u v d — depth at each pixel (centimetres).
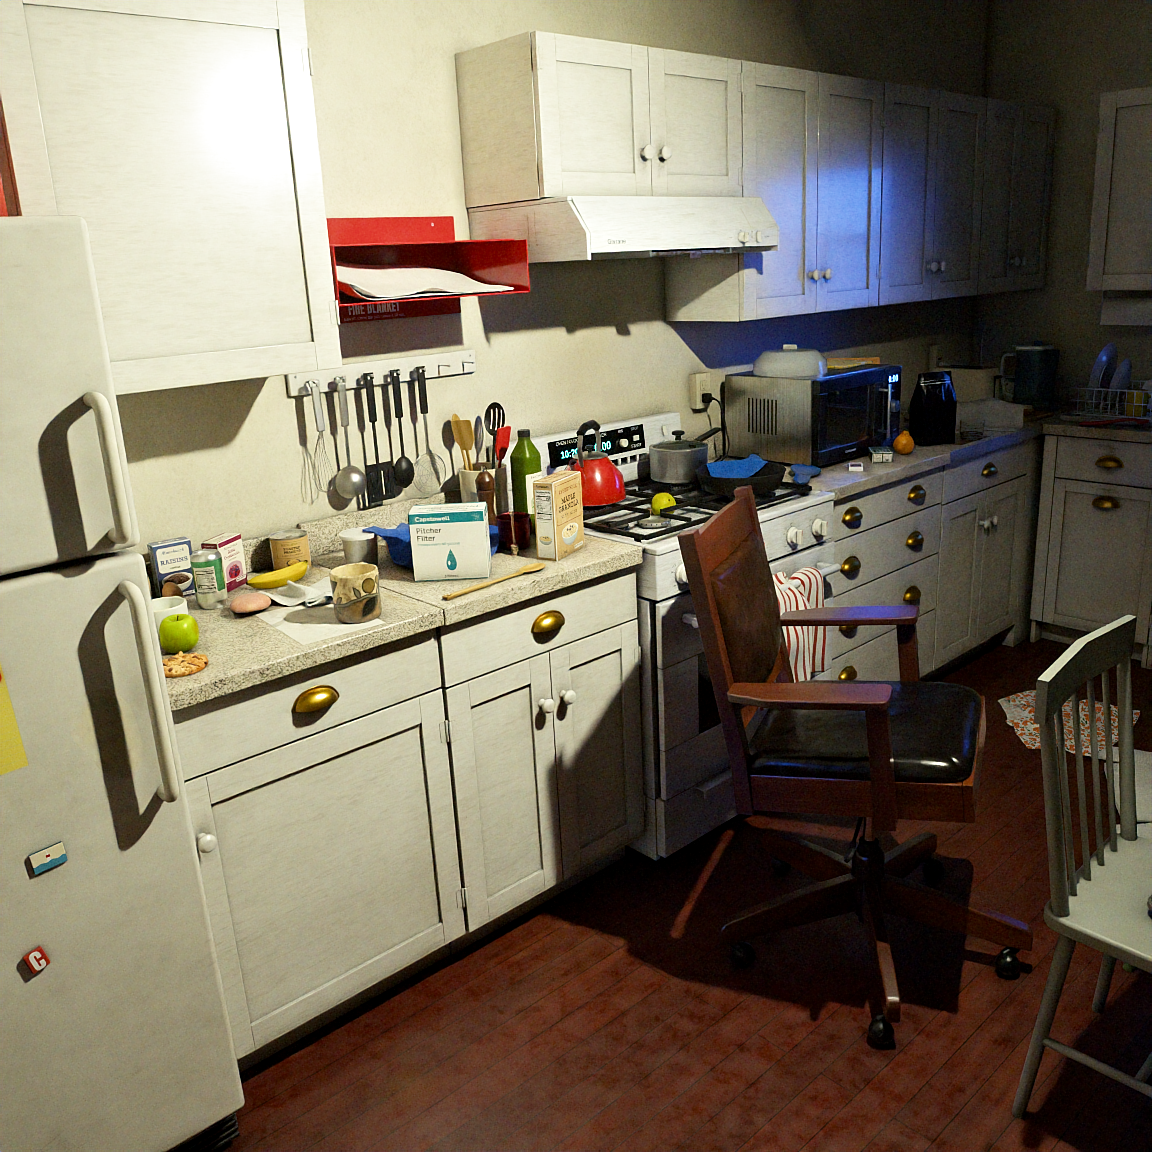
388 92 250.7
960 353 464.7
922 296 373.8
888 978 212.3
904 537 342.0
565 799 253.1
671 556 253.7
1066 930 177.3
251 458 244.4
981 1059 206.4
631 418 326.1
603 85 256.1
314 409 246.6
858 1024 218.1
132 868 165.7
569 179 253.3
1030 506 405.4
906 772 205.4
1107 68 402.0
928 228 368.4
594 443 310.3
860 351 409.7
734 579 221.8
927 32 401.9
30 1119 161.3
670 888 269.9
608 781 264.0
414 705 216.9
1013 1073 202.2
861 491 314.4
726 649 216.6
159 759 160.8
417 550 230.4
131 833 164.6
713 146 286.8
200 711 184.3
